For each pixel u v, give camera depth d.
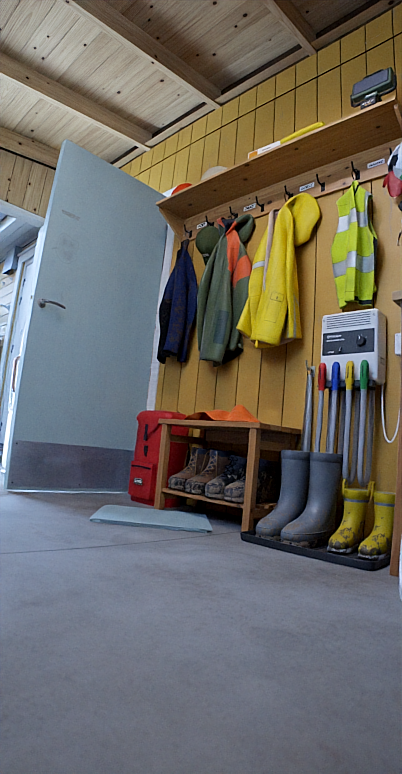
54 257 2.336
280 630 0.763
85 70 2.629
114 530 1.534
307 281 2.084
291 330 1.957
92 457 2.467
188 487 1.950
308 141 1.935
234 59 2.535
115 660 0.596
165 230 2.947
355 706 0.515
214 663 0.618
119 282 2.654
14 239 4.771
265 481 1.857
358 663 0.638
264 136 2.458
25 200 3.427
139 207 2.786
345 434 1.651
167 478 2.251
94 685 0.521
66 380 2.370
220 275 2.371
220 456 2.071
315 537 1.500
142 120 3.177
